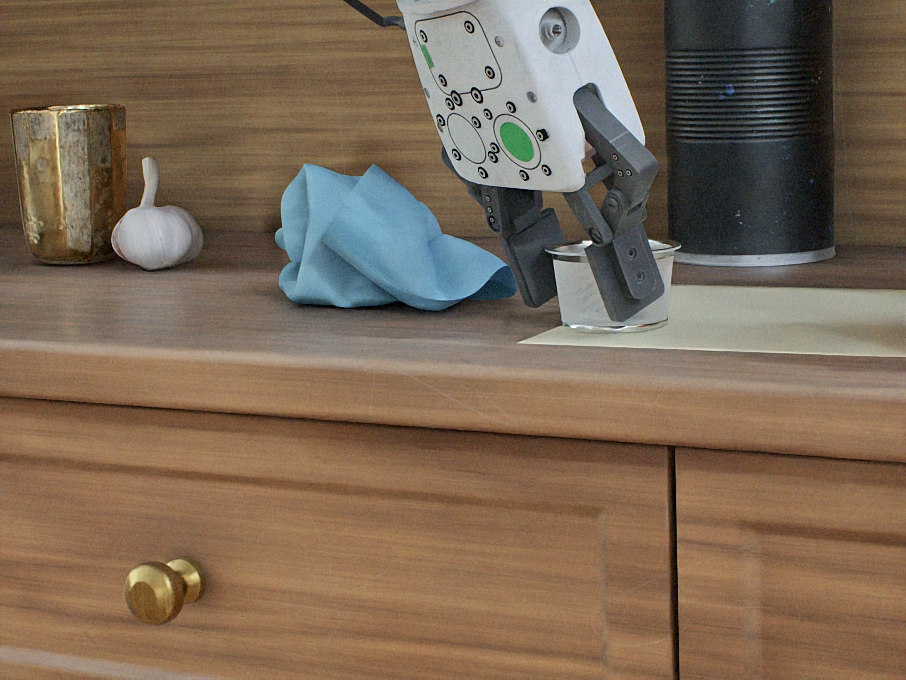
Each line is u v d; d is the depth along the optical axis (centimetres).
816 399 86.6
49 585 111.8
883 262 125.2
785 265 125.4
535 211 104.7
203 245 147.9
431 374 95.4
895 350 94.3
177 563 106.2
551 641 97.5
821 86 125.6
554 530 96.6
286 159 153.5
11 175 166.2
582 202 97.4
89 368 104.9
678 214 127.8
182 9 156.0
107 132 137.0
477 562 98.8
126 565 109.1
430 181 148.0
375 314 111.4
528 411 93.2
